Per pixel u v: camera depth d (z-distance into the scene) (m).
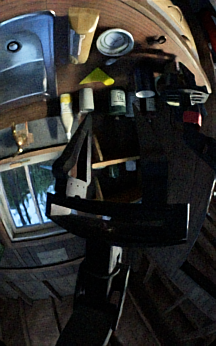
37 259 0.668
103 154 0.763
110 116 0.725
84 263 0.081
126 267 0.093
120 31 0.135
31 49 0.226
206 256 1.283
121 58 0.249
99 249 0.079
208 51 0.209
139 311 0.842
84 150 0.129
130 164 0.727
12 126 0.300
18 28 0.055
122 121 0.775
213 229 1.820
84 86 0.438
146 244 0.056
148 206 0.066
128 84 0.345
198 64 0.181
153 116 0.594
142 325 0.670
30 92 0.352
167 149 0.730
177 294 0.947
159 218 0.062
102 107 0.669
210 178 0.422
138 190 0.865
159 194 0.065
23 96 0.340
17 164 0.463
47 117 0.536
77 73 0.316
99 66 0.291
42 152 0.513
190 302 0.713
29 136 0.454
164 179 0.064
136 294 1.132
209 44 0.185
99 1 0.065
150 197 0.067
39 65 0.325
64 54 0.198
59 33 0.122
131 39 0.149
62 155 0.108
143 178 0.068
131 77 0.372
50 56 0.184
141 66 0.276
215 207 2.483
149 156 0.066
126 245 0.058
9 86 0.281
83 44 0.132
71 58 0.172
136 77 0.305
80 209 0.087
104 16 0.100
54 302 0.888
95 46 0.192
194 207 0.540
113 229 0.087
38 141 0.548
